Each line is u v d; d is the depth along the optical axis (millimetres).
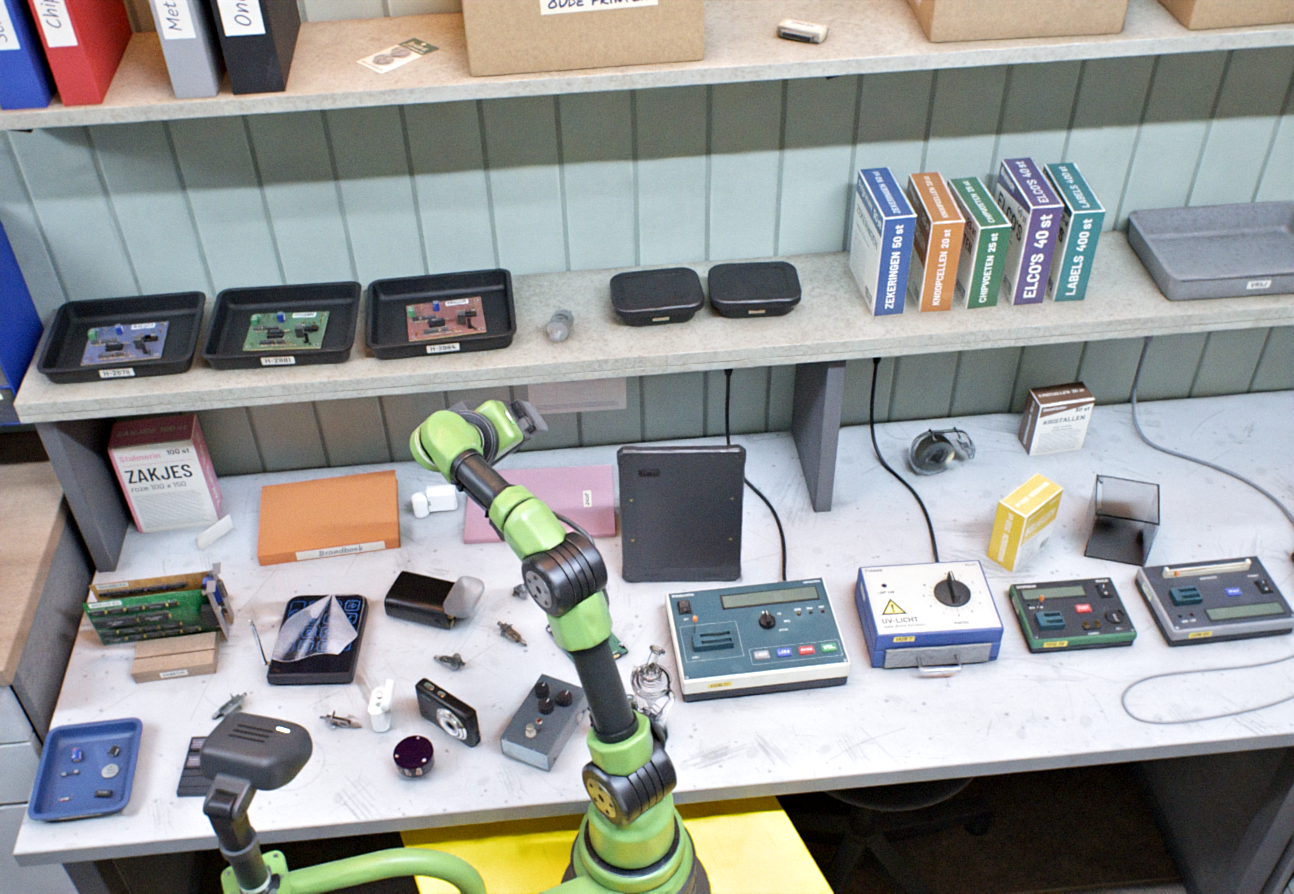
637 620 1789
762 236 1840
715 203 1798
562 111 1687
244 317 1769
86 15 1397
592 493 1966
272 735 1184
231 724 1196
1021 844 2370
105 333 1743
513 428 1423
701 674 1654
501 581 1850
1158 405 2102
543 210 1780
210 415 1958
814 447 1895
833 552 1875
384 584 1851
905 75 1699
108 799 1590
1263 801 1883
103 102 1426
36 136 1642
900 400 2065
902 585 1735
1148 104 1760
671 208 1797
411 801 1582
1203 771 2167
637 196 1781
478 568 1870
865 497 1959
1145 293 1764
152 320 1770
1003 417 2089
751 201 1801
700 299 1714
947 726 1644
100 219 1726
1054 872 2327
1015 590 1771
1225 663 1707
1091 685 1686
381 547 1897
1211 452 2014
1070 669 1706
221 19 1374
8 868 1888
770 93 1698
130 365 1654
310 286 1777
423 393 1968
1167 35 1484
